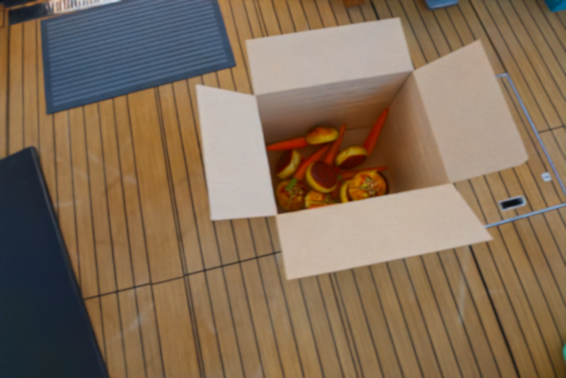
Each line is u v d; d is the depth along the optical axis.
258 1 1.186
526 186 0.983
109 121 1.053
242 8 1.177
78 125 1.050
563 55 1.113
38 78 1.102
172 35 1.139
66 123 1.052
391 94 0.831
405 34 1.140
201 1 1.182
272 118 0.846
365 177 0.856
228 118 0.646
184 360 0.852
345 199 0.895
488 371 0.837
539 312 0.877
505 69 1.102
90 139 1.035
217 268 0.920
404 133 0.828
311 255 0.562
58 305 0.874
